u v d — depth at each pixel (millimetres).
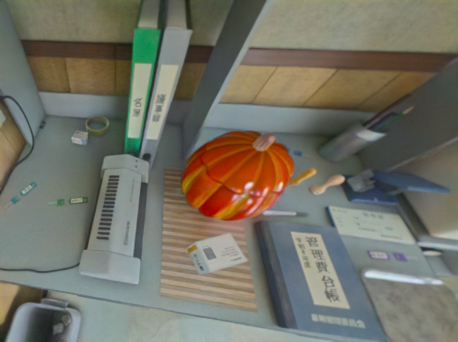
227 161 332
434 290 373
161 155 563
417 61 403
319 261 386
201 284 393
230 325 957
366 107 502
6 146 549
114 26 435
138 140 444
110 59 494
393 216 440
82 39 468
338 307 348
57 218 479
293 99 513
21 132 611
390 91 462
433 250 570
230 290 385
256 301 377
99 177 534
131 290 395
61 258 431
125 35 447
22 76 507
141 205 452
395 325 349
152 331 958
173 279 399
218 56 396
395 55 400
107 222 386
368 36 386
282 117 545
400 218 437
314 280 370
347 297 355
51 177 540
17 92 496
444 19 351
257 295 382
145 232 453
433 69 411
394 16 357
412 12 349
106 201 407
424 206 429
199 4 383
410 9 347
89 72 533
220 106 544
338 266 381
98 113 631
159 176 528
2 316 654
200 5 384
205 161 363
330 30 387
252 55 438
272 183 316
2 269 419
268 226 425
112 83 551
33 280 411
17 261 432
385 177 416
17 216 486
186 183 417
